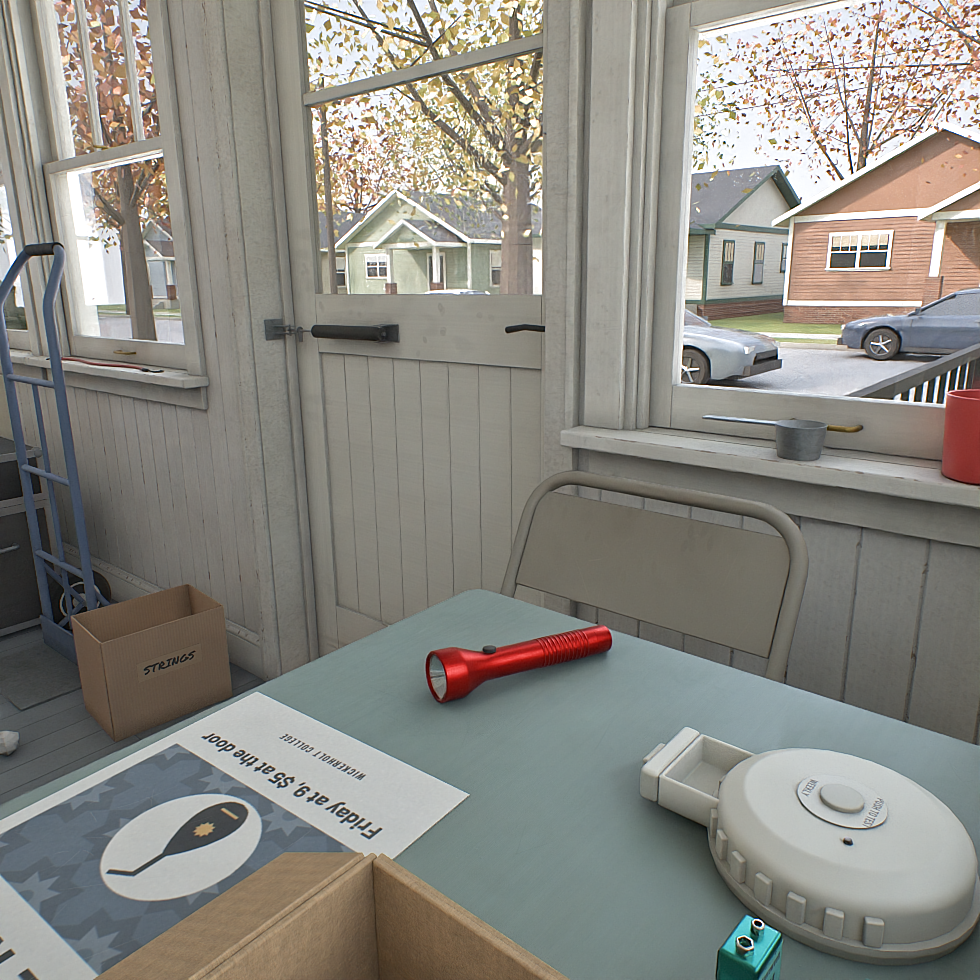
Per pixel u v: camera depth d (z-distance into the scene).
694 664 0.654
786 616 0.933
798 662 1.160
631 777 0.508
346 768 0.520
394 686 0.625
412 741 0.551
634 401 1.256
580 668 0.650
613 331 1.229
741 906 0.404
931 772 0.510
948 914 0.371
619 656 0.669
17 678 2.180
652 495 1.079
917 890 0.369
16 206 2.595
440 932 0.313
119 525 2.618
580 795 0.491
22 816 0.479
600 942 0.383
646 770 0.468
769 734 0.553
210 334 2.019
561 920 0.396
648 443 1.166
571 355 1.286
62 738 1.900
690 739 0.497
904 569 1.037
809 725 0.564
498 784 0.503
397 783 0.504
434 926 0.314
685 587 1.023
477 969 0.302
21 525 2.426
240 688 2.119
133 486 2.490
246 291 1.870
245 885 0.356
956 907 0.373
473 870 0.430
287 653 2.128
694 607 1.009
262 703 0.602
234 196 1.811
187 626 1.955
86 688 1.982
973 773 0.508
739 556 0.991
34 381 2.061
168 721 1.965
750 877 0.401
